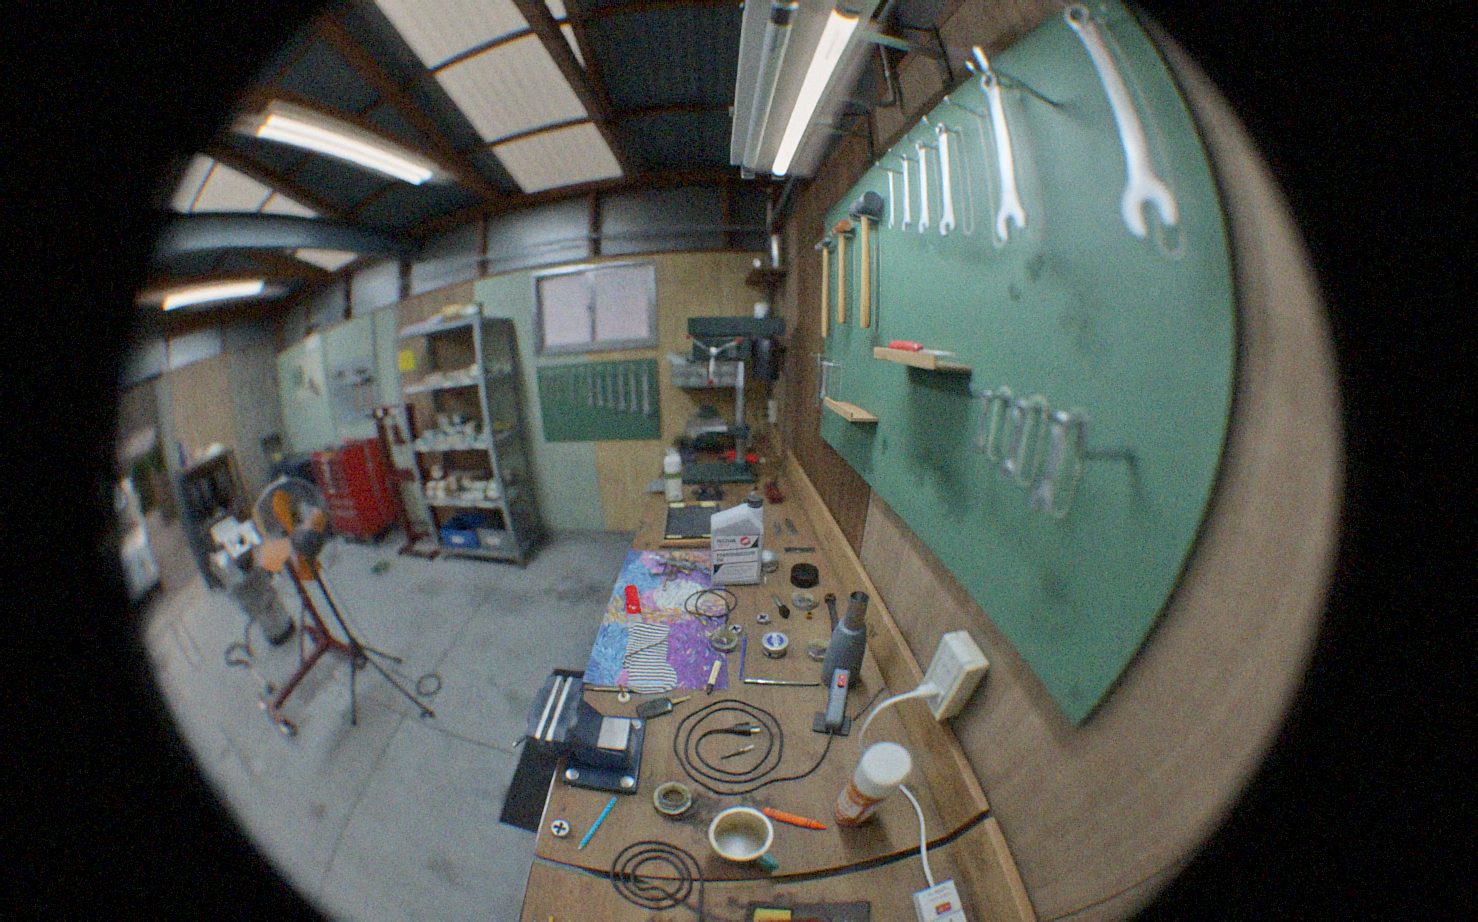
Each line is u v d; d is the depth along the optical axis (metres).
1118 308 0.181
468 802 0.766
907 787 0.406
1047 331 0.278
